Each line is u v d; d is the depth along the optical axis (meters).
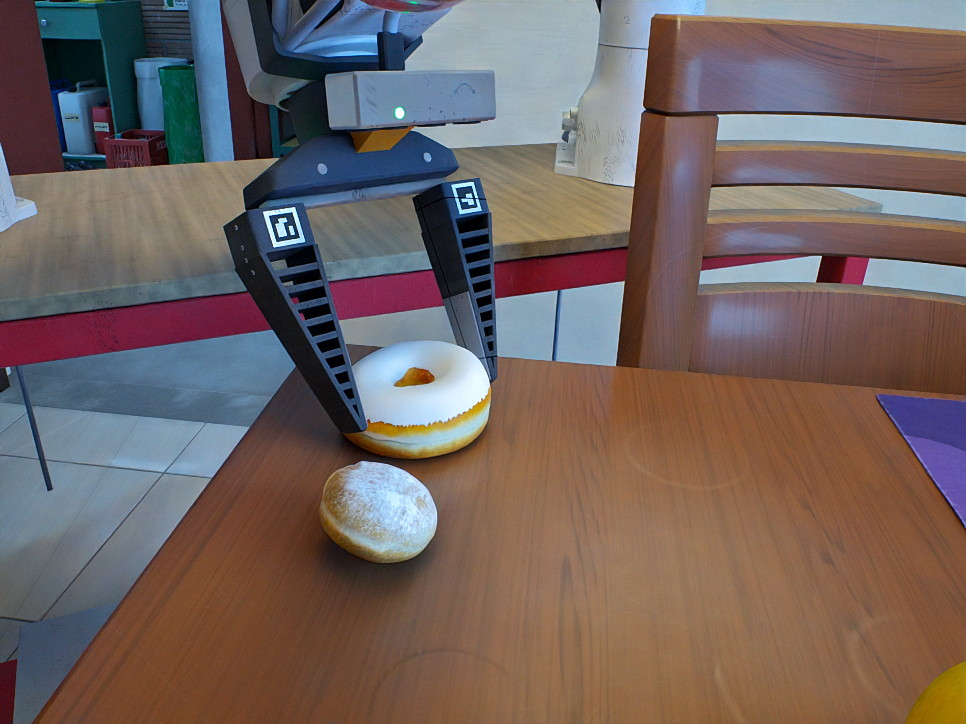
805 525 0.386
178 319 0.568
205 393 2.019
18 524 1.516
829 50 0.571
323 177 0.399
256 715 0.275
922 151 0.592
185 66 3.890
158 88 4.020
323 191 0.415
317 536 0.365
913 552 0.369
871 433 0.469
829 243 0.602
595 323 1.665
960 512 0.396
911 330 0.618
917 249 0.599
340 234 0.660
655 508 0.394
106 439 1.805
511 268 0.670
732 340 0.618
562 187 0.838
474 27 1.434
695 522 0.385
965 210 1.472
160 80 3.714
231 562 0.347
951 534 0.382
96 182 0.794
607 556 0.360
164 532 1.516
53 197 0.739
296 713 0.277
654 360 0.588
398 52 0.370
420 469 0.418
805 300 0.619
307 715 0.276
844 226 0.600
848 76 0.576
